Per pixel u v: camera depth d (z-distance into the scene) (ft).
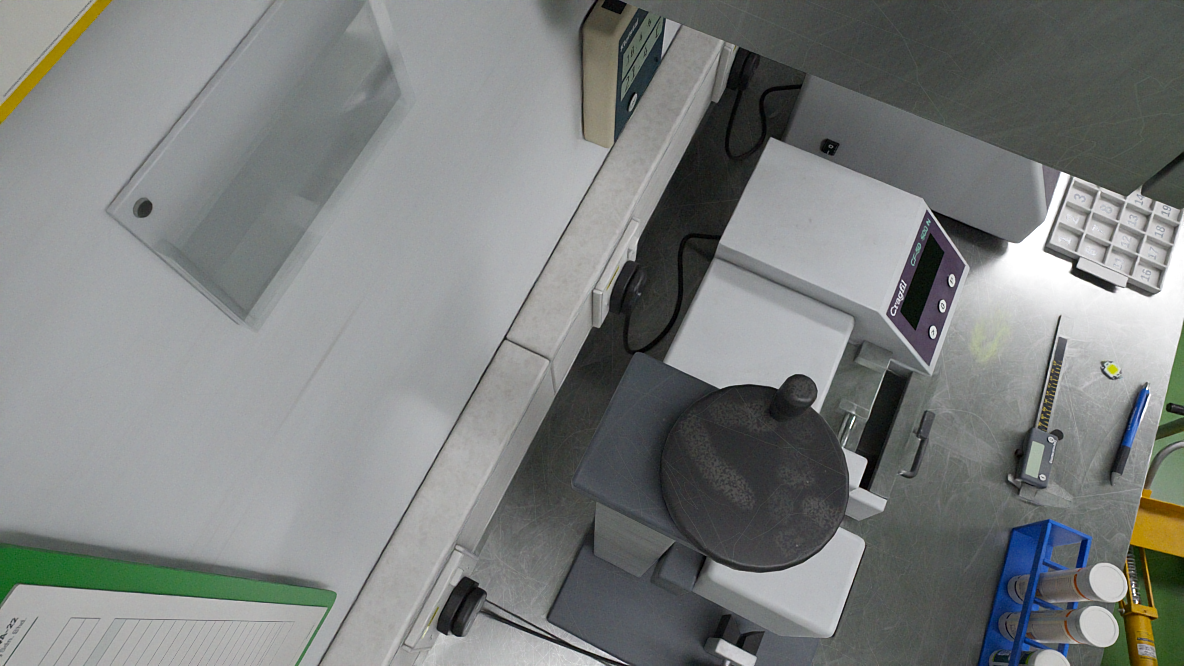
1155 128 0.994
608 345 3.086
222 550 1.215
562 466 2.917
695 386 1.361
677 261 3.215
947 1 0.973
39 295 0.696
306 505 1.441
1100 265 3.181
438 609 2.061
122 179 0.727
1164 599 5.495
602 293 2.331
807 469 1.231
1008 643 2.690
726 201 3.315
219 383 1.014
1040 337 3.103
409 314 1.507
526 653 2.690
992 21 0.968
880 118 2.921
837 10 1.060
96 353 0.790
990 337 3.100
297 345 1.159
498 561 2.796
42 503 0.810
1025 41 0.971
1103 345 3.091
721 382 2.537
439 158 1.335
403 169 1.231
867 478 2.824
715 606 2.665
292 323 1.119
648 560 2.080
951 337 3.102
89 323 0.765
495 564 2.793
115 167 0.713
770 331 2.600
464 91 1.314
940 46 1.034
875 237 2.632
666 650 2.615
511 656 2.686
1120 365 3.062
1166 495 5.750
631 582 2.691
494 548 2.812
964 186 3.029
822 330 2.602
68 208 0.685
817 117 3.070
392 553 2.004
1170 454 5.857
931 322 2.737
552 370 2.306
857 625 2.724
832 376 2.553
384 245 1.283
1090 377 3.045
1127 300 3.160
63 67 0.624
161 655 1.089
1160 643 5.394
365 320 1.338
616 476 1.305
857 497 2.604
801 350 2.577
